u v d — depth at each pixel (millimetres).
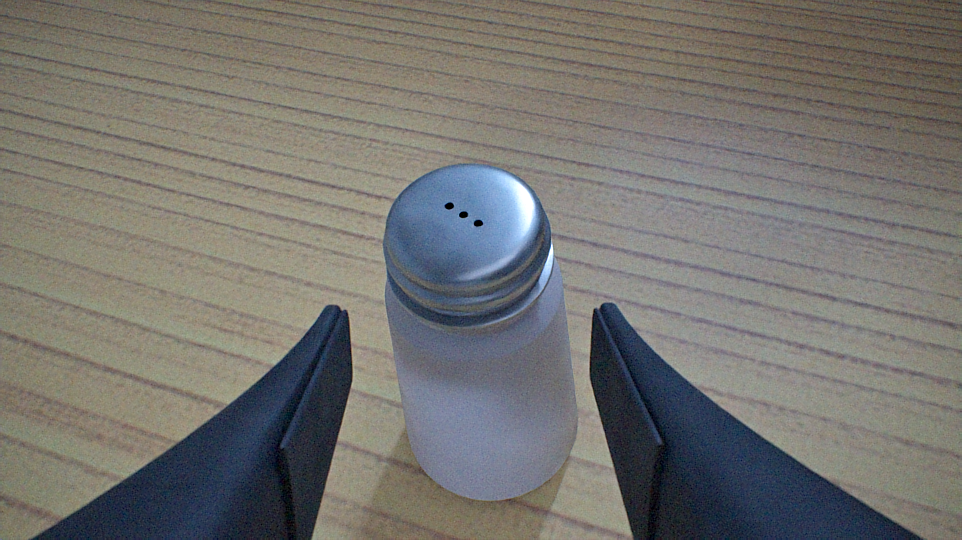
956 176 308
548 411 209
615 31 381
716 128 335
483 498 234
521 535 235
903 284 279
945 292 275
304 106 365
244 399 101
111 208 333
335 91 370
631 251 297
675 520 87
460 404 193
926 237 291
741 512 77
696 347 270
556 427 220
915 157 315
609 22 386
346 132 351
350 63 382
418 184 177
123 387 278
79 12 428
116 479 256
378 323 286
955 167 311
